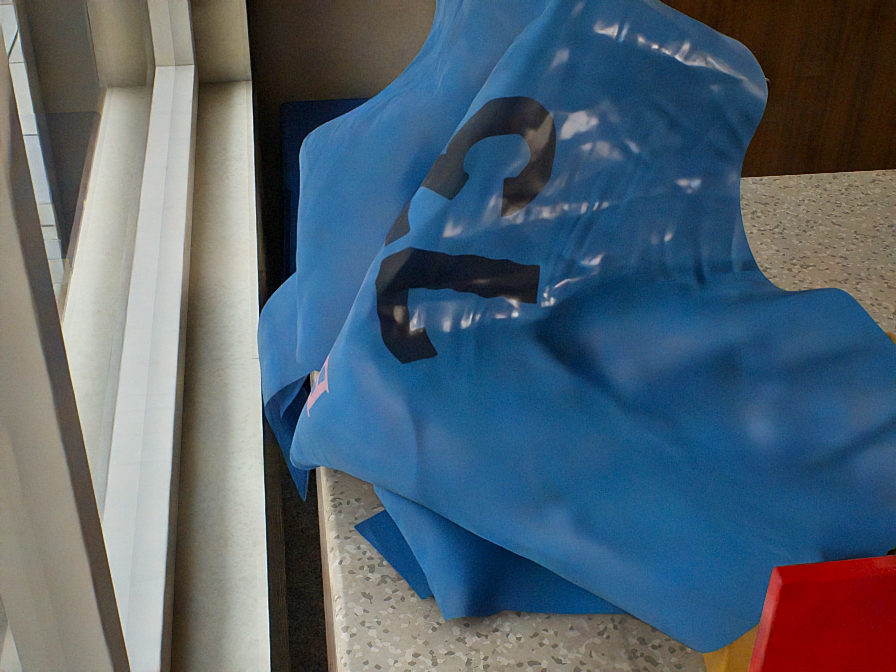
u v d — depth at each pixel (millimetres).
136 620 864
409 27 1889
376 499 496
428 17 1884
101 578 632
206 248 1343
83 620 627
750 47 1678
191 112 1509
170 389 1073
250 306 1255
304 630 1626
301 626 1631
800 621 203
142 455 1003
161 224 1295
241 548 984
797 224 674
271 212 2039
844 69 1717
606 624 445
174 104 1525
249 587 951
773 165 1791
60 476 572
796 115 1749
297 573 1707
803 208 689
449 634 441
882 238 664
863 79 1731
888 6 1671
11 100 497
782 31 1671
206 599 940
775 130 1758
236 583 954
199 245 1348
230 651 901
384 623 444
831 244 658
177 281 1209
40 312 526
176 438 1045
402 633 441
